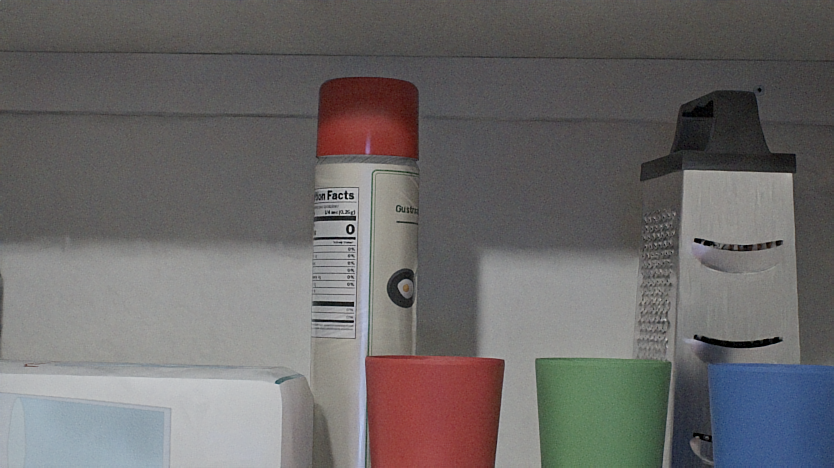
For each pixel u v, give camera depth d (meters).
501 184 1.102
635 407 0.812
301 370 1.104
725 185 0.913
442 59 1.087
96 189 1.118
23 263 1.119
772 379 0.776
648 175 0.980
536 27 0.968
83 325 1.115
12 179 1.122
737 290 0.909
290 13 0.938
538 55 1.075
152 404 0.813
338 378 0.899
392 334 0.903
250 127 1.114
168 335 1.111
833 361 1.083
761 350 0.906
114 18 0.968
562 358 0.871
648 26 0.956
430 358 0.852
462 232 1.102
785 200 0.917
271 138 1.113
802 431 0.775
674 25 0.951
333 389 0.901
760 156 0.915
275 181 1.111
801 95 1.071
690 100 1.075
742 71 1.074
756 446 0.780
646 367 0.814
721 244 1.004
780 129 1.092
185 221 1.114
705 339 1.003
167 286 1.112
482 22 0.954
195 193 1.114
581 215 1.097
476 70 1.085
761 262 0.911
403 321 0.908
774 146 1.091
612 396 0.810
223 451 0.808
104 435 0.815
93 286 1.116
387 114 0.906
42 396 0.820
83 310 1.115
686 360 0.903
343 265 0.902
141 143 1.118
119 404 0.815
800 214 1.088
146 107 1.097
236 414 0.808
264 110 1.092
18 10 0.947
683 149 0.994
